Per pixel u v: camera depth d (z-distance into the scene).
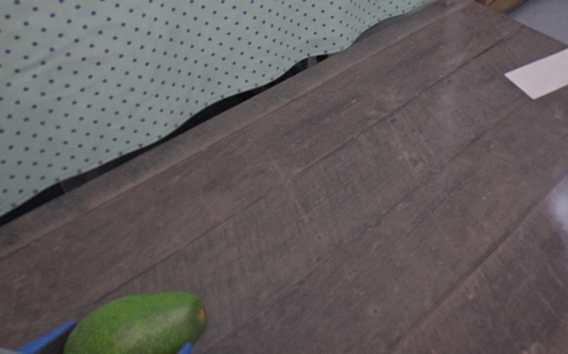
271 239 0.592
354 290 0.534
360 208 0.626
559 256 0.556
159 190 0.659
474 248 0.571
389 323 0.502
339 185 0.658
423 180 0.660
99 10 0.608
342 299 0.526
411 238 0.586
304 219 0.615
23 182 0.638
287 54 0.864
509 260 0.556
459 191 0.642
